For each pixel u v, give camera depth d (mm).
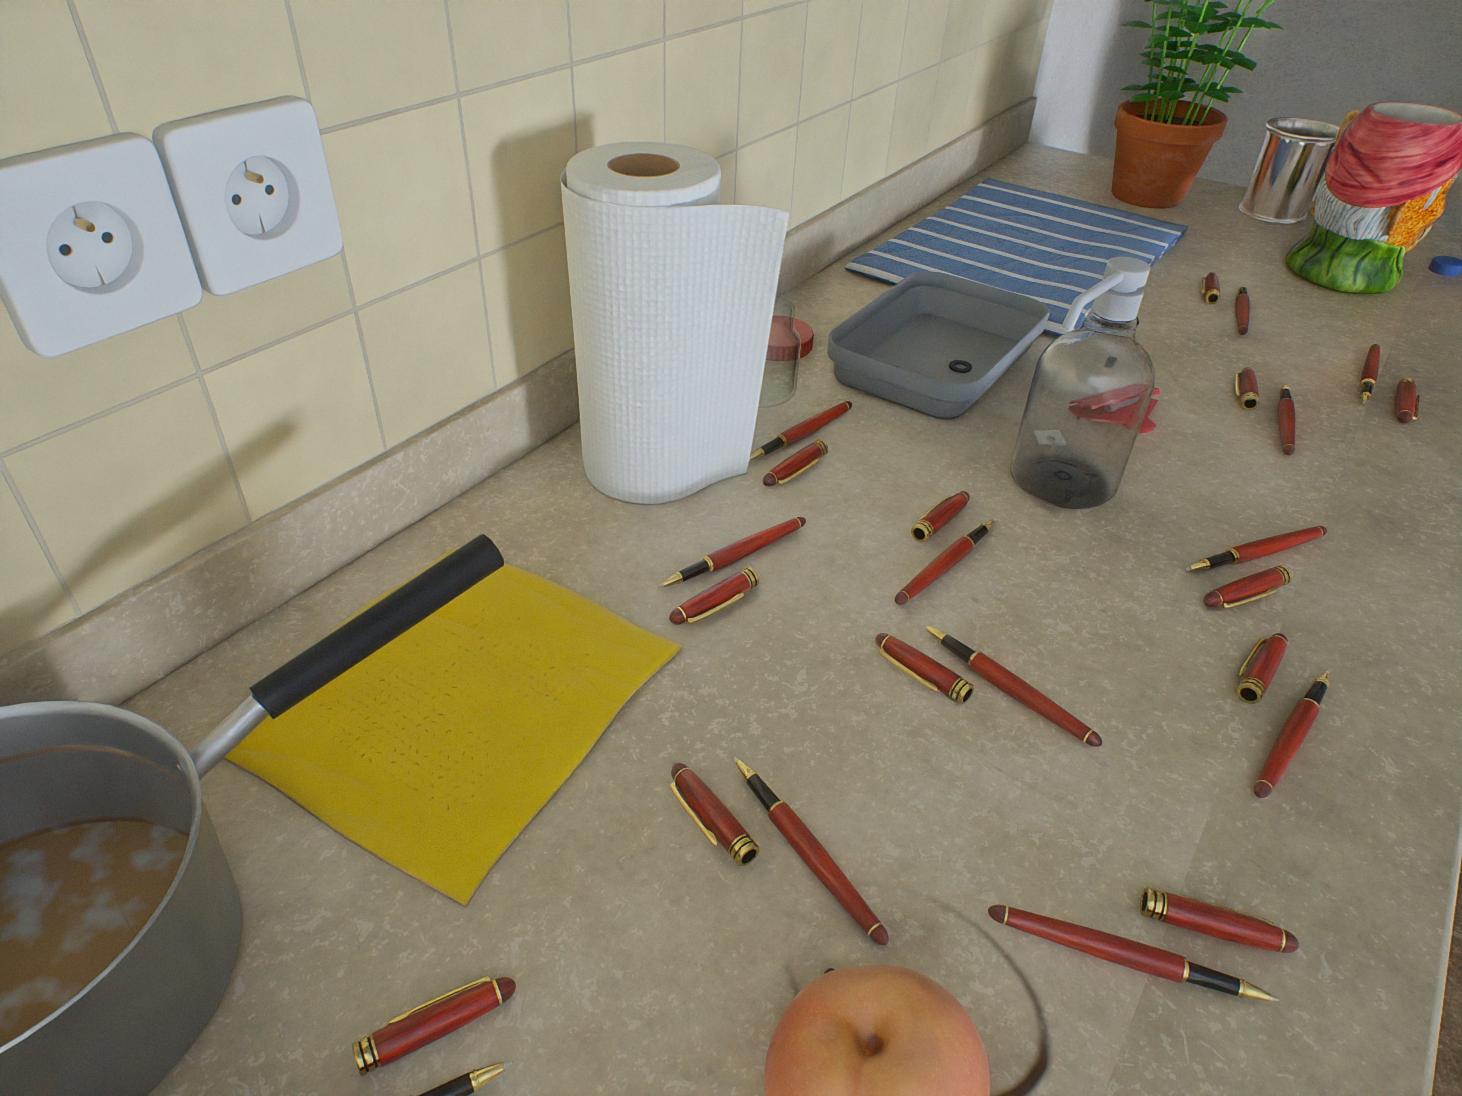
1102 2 1495
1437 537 709
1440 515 730
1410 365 914
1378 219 990
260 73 487
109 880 461
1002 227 1133
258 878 470
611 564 658
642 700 565
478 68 592
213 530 565
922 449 780
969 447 784
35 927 442
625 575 650
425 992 430
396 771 516
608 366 646
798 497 724
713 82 782
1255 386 848
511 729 540
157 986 376
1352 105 1805
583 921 458
